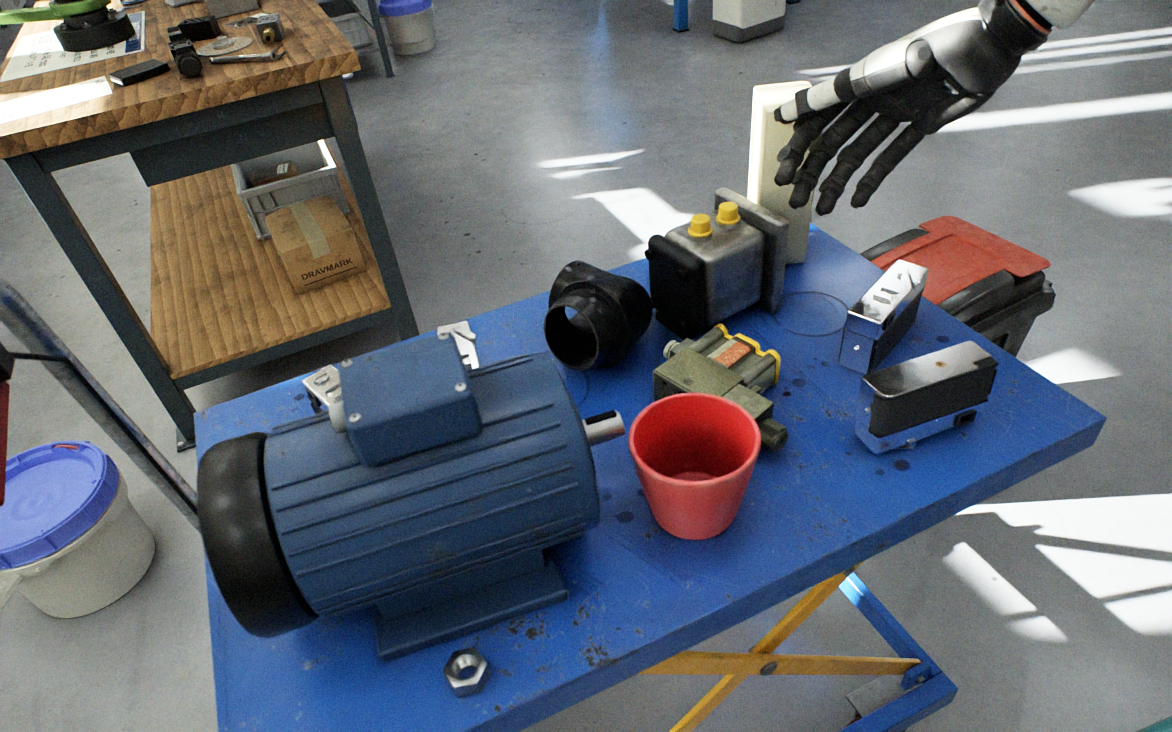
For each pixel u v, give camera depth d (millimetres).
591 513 576
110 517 1512
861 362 785
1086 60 3215
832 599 1424
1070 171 2527
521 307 954
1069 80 3080
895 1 4100
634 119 3246
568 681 572
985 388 692
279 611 529
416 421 513
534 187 2857
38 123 1411
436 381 526
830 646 1354
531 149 3124
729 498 611
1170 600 1348
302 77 1532
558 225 2618
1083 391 1758
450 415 520
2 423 602
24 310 704
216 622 645
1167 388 1736
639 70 3699
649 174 2837
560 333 847
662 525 662
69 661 1500
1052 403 732
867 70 691
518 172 2971
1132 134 2675
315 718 570
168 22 1915
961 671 1292
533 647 596
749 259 827
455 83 3843
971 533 1500
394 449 523
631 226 2559
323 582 530
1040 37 614
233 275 2170
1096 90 2981
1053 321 1958
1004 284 1291
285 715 575
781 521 662
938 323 843
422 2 4144
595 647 591
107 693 1437
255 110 1572
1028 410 729
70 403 2148
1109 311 1964
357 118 3618
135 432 825
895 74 678
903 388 662
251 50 1632
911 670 1060
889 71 679
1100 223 2275
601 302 788
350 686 587
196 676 1445
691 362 769
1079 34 3448
